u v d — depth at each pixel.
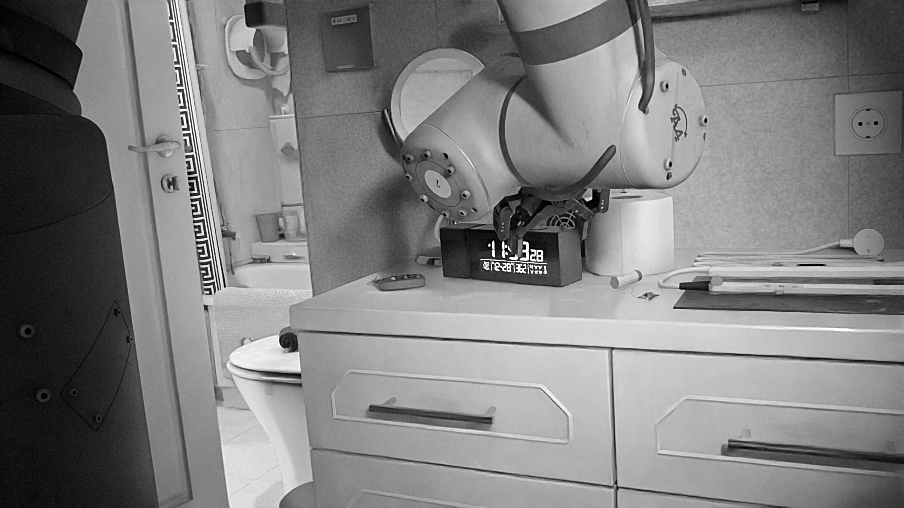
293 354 2.190
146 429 0.362
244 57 3.747
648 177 0.613
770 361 0.790
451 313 0.929
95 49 1.727
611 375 0.874
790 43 1.114
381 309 0.972
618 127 0.601
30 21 0.446
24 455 0.288
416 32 1.351
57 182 0.299
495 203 0.732
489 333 0.911
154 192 1.857
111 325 0.328
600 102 0.605
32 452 0.291
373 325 0.975
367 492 1.026
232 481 2.493
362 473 1.027
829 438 0.779
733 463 0.823
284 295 2.901
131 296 1.820
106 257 0.327
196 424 1.973
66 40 0.474
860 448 0.768
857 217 1.117
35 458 0.292
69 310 0.303
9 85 0.433
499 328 0.905
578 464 0.897
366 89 1.410
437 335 0.940
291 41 1.458
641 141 0.597
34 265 0.290
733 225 1.190
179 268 1.920
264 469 2.567
